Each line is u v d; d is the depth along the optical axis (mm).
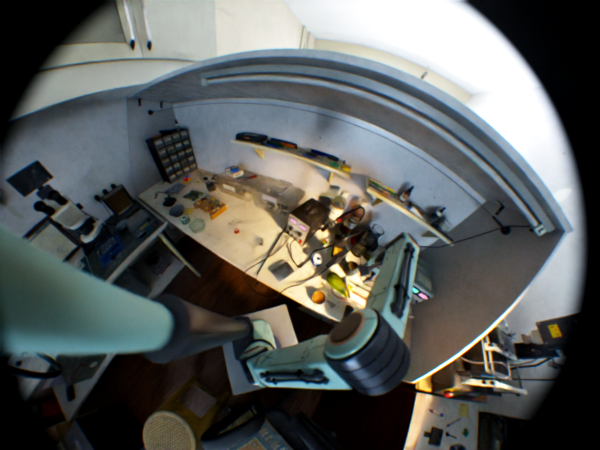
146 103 466
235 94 461
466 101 742
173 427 286
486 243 262
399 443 186
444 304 372
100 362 411
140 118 494
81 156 315
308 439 231
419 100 140
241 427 276
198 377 712
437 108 134
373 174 530
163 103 555
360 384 74
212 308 1086
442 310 370
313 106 430
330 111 419
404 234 198
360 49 1016
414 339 433
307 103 431
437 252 515
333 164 489
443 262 457
